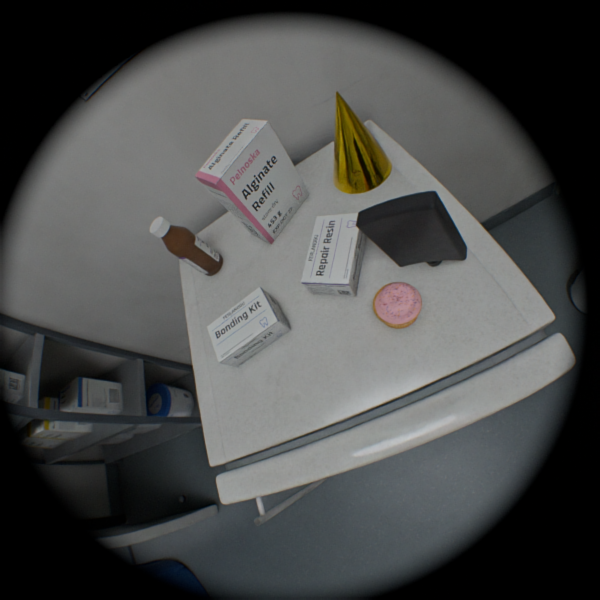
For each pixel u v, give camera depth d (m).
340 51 0.412
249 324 0.411
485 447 0.873
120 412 1.012
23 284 0.602
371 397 0.343
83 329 0.842
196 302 0.557
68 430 0.969
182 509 1.330
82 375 1.096
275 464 0.372
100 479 1.492
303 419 0.373
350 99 0.499
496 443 0.860
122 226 0.585
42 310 0.703
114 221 0.567
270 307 0.404
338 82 0.464
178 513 1.332
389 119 0.559
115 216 0.558
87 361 1.015
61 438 1.052
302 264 0.466
